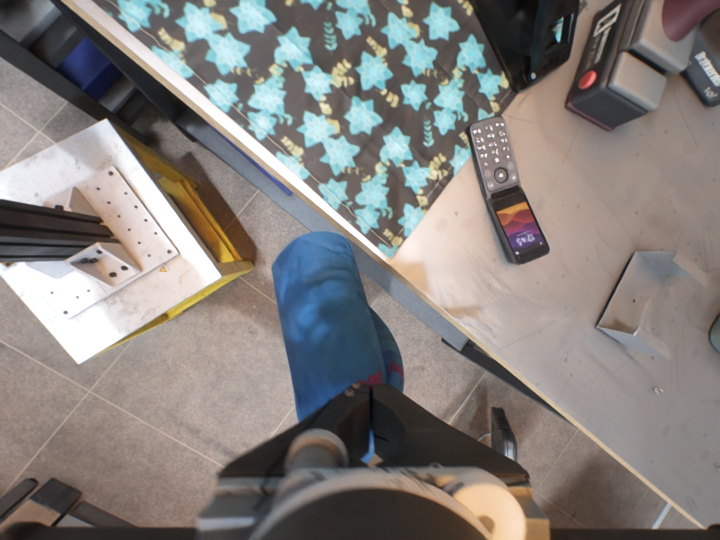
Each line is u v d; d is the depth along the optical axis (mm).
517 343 341
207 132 879
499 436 873
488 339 332
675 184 373
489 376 1325
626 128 352
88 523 979
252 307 1099
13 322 952
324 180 283
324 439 79
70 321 580
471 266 322
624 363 375
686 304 390
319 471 65
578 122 338
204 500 1108
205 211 923
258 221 1084
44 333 971
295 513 52
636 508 1557
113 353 1016
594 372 366
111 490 1042
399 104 293
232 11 259
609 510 1520
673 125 366
